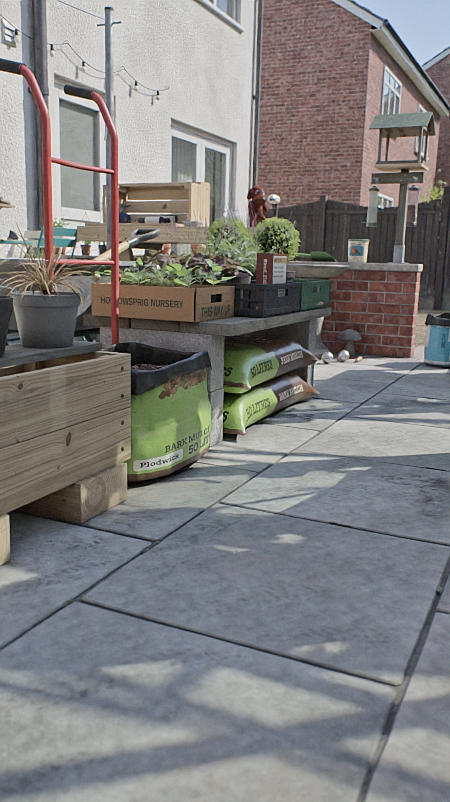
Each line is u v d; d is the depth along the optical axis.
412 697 1.041
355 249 4.782
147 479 1.960
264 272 2.645
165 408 1.965
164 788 0.850
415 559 1.527
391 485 2.027
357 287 4.822
